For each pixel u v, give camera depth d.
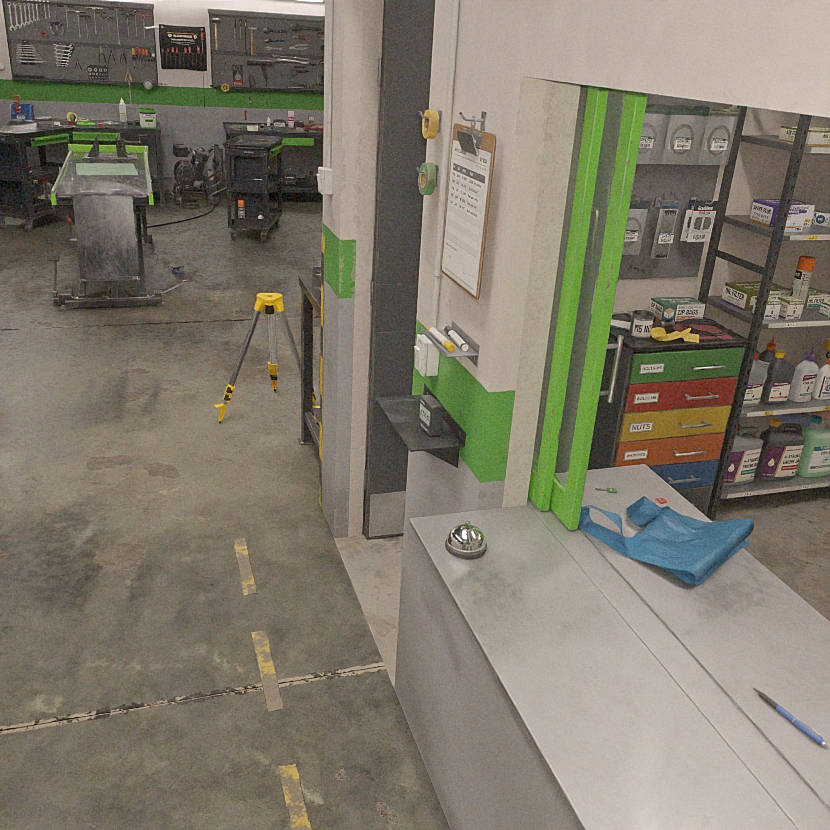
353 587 3.135
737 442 3.683
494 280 1.645
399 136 2.790
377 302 3.011
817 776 1.195
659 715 1.288
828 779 1.191
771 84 0.892
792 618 1.532
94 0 9.253
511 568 1.629
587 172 1.531
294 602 3.032
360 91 2.740
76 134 9.034
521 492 1.848
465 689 1.995
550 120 1.516
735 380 3.418
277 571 3.201
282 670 2.705
